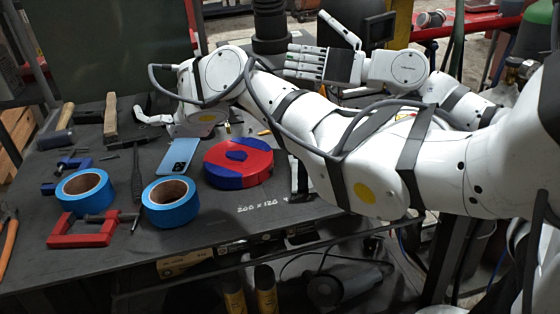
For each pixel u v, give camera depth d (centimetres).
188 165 89.8
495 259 153.3
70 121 115.1
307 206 75.9
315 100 50.2
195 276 74.8
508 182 27.8
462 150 33.1
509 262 152.6
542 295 47.9
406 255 168.9
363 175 38.9
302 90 52.2
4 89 135.6
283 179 83.7
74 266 66.8
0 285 64.2
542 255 53.2
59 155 98.9
